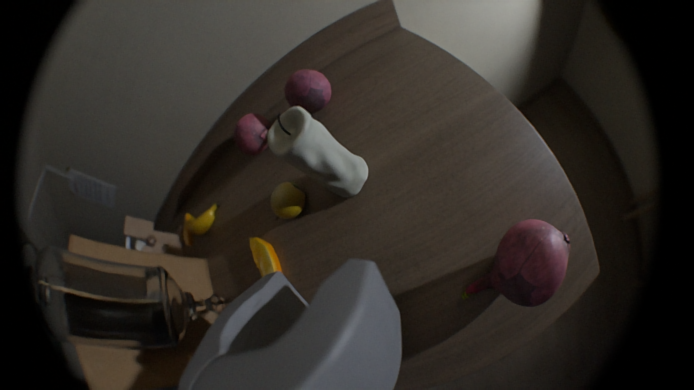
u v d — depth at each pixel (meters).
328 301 0.071
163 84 0.205
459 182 0.168
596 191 0.369
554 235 0.066
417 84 0.220
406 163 0.201
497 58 0.400
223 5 0.153
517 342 0.084
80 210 0.202
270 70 0.284
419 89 0.217
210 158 0.394
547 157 0.118
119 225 0.390
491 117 0.163
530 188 0.126
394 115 0.224
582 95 0.396
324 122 0.274
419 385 0.116
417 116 0.209
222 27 0.186
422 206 0.181
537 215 0.116
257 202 0.294
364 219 0.206
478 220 0.150
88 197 0.213
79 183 0.162
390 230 0.189
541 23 0.207
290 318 0.111
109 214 0.322
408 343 0.143
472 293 0.124
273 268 0.226
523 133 0.139
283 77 0.307
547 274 0.059
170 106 0.249
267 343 0.086
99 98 0.114
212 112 0.317
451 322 0.132
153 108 0.226
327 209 0.230
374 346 0.060
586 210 0.417
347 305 0.065
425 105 0.207
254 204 0.296
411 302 0.157
